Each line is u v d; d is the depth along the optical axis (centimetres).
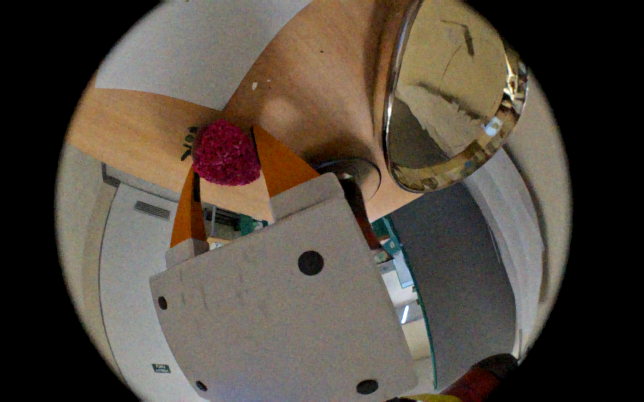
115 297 36.2
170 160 8.7
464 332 31.0
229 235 166.0
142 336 39.4
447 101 9.0
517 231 19.3
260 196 15.8
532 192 12.1
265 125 9.4
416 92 8.4
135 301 52.0
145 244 82.1
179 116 6.4
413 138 13.0
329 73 7.1
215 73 5.2
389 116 7.8
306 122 10.0
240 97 7.2
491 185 28.8
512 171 17.4
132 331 34.0
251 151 8.1
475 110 9.4
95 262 29.4
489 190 29.9
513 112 6.9
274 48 5.2
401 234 62.9
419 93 8.5
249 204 16.5
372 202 23.7
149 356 32.0
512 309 17.5
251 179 9.1
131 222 75.4
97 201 43.2
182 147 8.3
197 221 7.6
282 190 6.5
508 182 19.2
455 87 7.4
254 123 9.0
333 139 11.9
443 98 8.7
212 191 13.1
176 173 9.9
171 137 7.3
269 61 5.8
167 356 45.9
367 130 11.7
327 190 6.0
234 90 6.5
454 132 12.7
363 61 6.5
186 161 9.4
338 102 9.1
